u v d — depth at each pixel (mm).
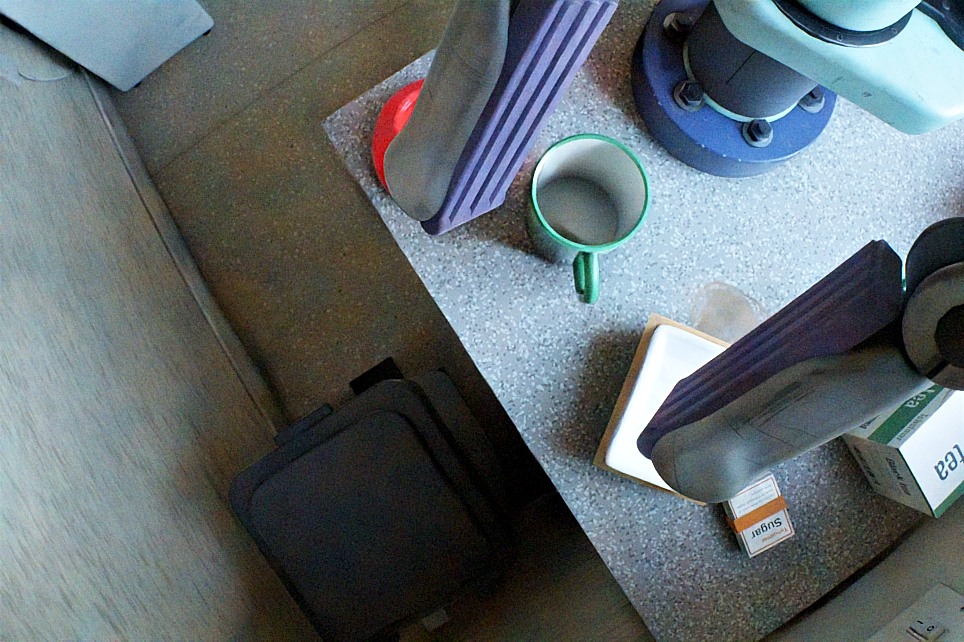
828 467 446
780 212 449
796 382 52
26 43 1076
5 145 848
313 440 768
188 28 1314
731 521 433
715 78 376
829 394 50
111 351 882
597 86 455
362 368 1376
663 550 450
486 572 759
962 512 420
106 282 974
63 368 744
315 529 752
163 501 797
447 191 70
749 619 447
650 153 453
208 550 826
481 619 863
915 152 445
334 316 1380
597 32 61
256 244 1388
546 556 958
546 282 455
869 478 439
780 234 449
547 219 449
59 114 1096
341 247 1380
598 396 453
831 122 448
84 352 811
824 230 448
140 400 887
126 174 1291
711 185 451
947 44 263
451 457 762
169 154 1399
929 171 444
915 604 362
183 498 847
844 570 444
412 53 1379
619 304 453
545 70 61
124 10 1122
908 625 349
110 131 1304
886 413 409
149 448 839
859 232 447
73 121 1147
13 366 646
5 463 554
